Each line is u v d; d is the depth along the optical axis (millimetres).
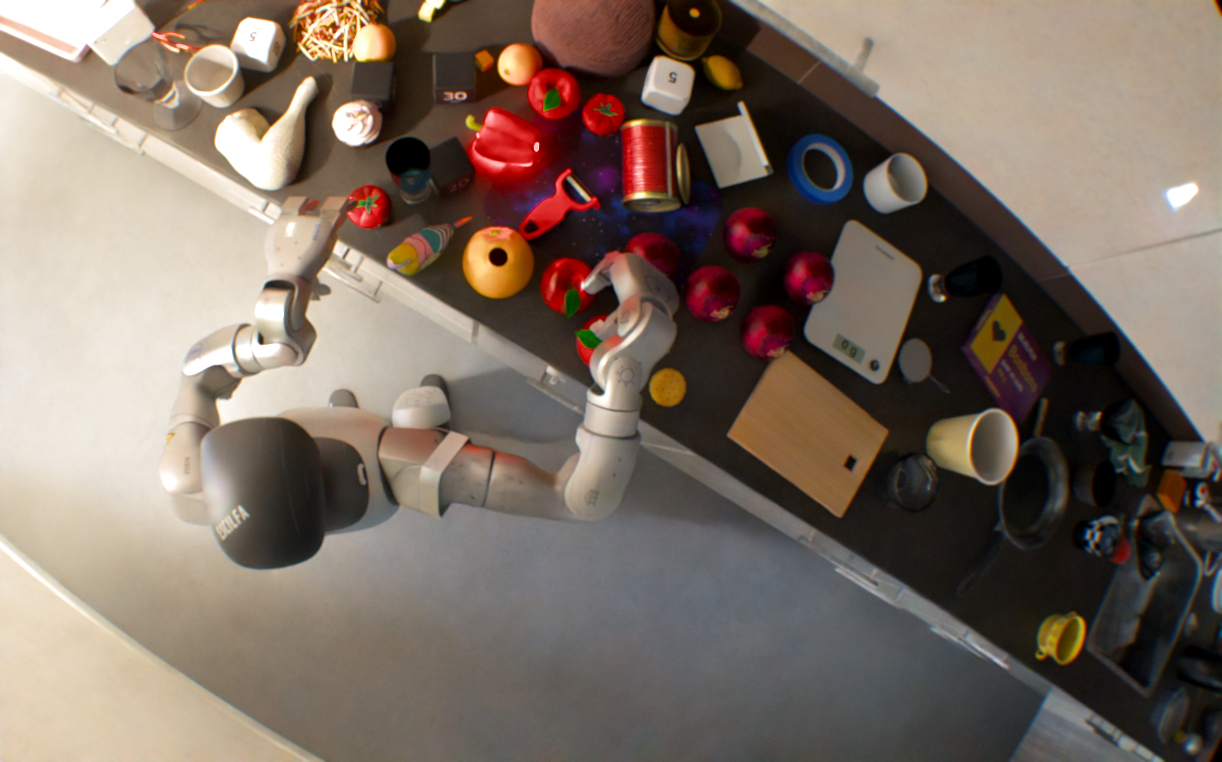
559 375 1171
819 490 1063
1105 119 332
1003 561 1073
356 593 1926
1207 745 1025
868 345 1068
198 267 1956
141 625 1921
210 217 1961
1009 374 1053
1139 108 296
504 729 1912
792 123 1099
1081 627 998
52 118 1974
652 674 1918
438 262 1090
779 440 1065
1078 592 1070
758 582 1927
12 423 1941
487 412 1943
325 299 1953
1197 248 337
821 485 1063
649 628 1923
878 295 1071
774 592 1925
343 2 1067
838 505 1062
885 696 1912
